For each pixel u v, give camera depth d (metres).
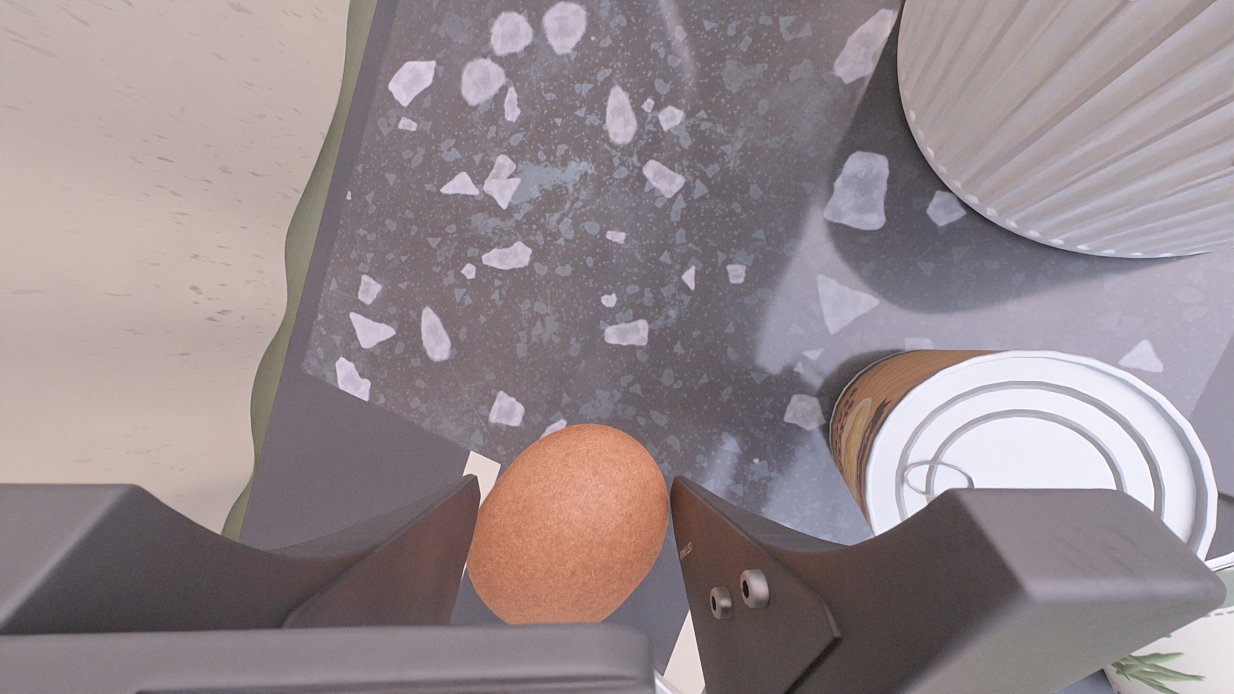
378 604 0.082
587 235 0.339
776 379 0.308
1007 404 0.175
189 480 0.385
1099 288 0.261
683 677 0.333
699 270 0.319
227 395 0.411
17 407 0.296
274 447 0.425
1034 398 0.173
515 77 0.349
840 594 0.063
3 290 0.265
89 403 0.328
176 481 0.376
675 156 0.320
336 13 0.379
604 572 0.135
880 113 0.287
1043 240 0.257
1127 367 0.259
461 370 0.370
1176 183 0.167
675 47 0.318
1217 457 0.252
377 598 0.081
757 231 0.308
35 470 0.304
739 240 0.311
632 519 0.138
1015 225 0.257
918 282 0.285
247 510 0.436
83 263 0.292
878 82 0.286
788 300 0.304
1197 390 0.252
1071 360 0.166
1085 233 0.233
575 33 0.336
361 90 0.387
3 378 0.285
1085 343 0.264
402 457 0.389
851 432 0.229
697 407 0.322
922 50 0.233
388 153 0.381
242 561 0.050
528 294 0.352
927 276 0.283
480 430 0.367
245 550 0.051
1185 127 0.143
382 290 0.387
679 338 0.324
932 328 0.283
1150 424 0.164
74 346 0.305
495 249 0.358
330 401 0.406
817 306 0.300
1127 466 0.166
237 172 0.357
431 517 0.105
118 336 0.322
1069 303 0.265
